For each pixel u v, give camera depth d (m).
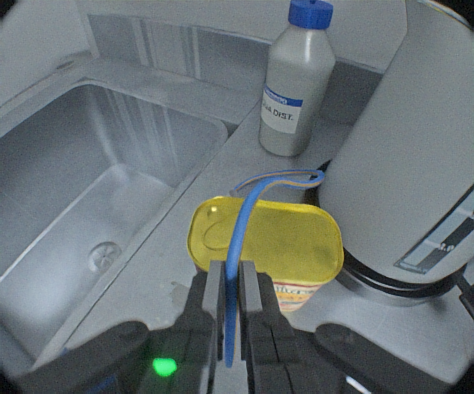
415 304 0.208
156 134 0.466
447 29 0.101
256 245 0.165
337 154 0.225
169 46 0.424
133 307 0.214
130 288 0.224
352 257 0.214
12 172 0.394
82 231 0.503
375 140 0.164
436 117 0.123
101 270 0.454
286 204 0.183
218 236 0.169
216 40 0.378
